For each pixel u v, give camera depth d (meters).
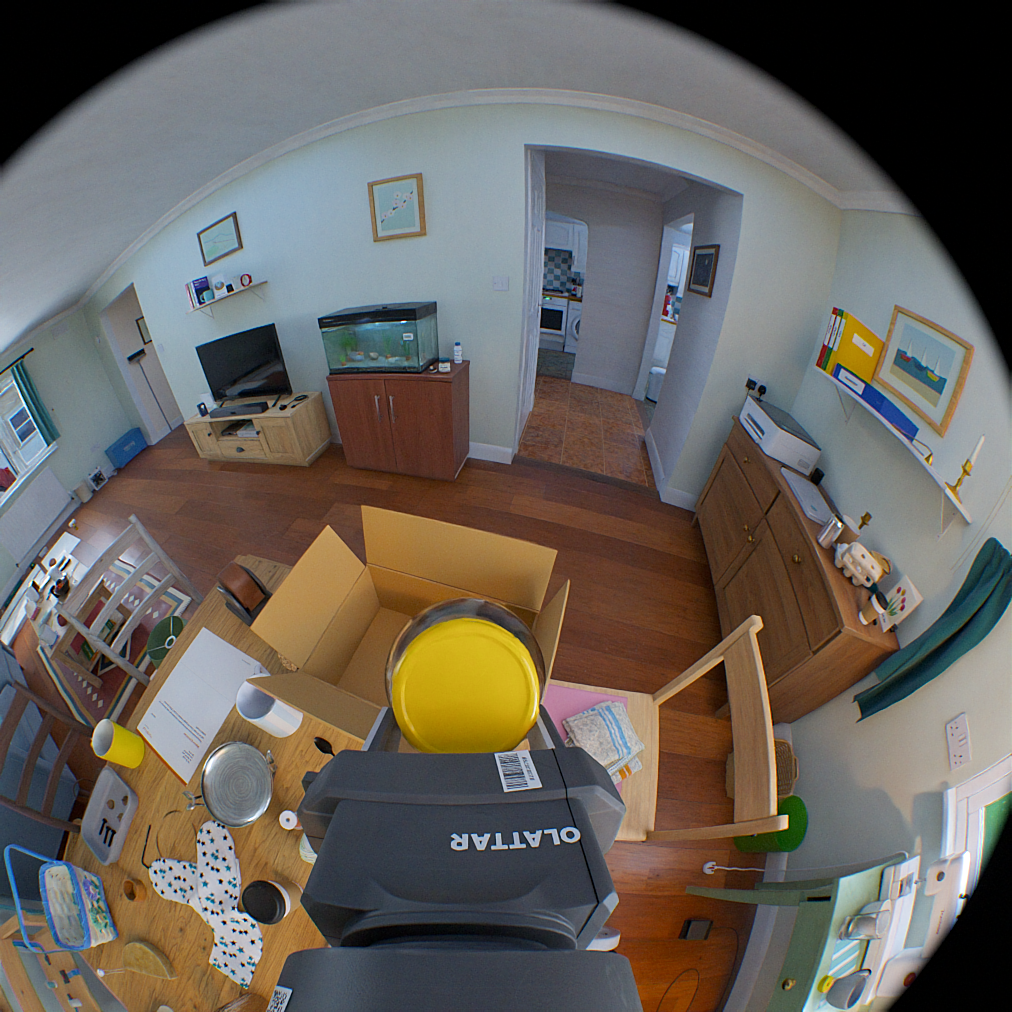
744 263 0.710
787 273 0.593
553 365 3.782
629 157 0.547
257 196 1.021
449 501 2.055
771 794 0.318
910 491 0.376
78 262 0.760
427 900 0.059
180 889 0.342
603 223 1.833
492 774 0.105
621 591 1.597
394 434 1.972
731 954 0.501
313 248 1.363
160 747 0.508
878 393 0.356
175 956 0.253
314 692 0.409
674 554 1.733
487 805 0.094
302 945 0.319
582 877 0.064
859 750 0.504
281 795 0.475
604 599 1.575
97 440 2.797
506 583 0.506
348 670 0.606
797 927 0.231
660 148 0.422
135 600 1.722
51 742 0.956
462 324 1.625
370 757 0.116
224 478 2.480
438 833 0.084
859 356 0.433
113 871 0.327
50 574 1.224
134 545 2.081
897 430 0.346
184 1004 0.184
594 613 1.531
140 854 0.368
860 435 0.616
